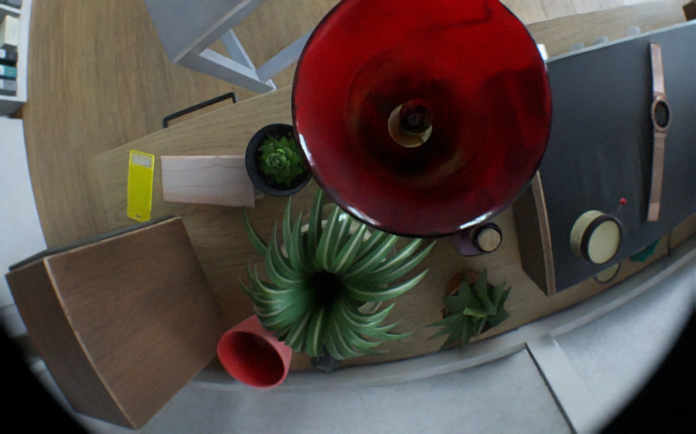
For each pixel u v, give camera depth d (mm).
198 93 1196
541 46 367
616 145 319
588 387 239
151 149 535
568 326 386
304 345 334
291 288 308
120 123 1257
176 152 526
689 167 294
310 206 491
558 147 332
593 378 261
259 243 351
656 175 301
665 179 303
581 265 322
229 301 509
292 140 420
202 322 443
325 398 421
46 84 1367
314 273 336
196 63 641
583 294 421
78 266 280
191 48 582
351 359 477
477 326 379
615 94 320
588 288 420
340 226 327
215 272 513
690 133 294
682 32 296
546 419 237
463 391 357
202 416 384
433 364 427
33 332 248
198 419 375
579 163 327
